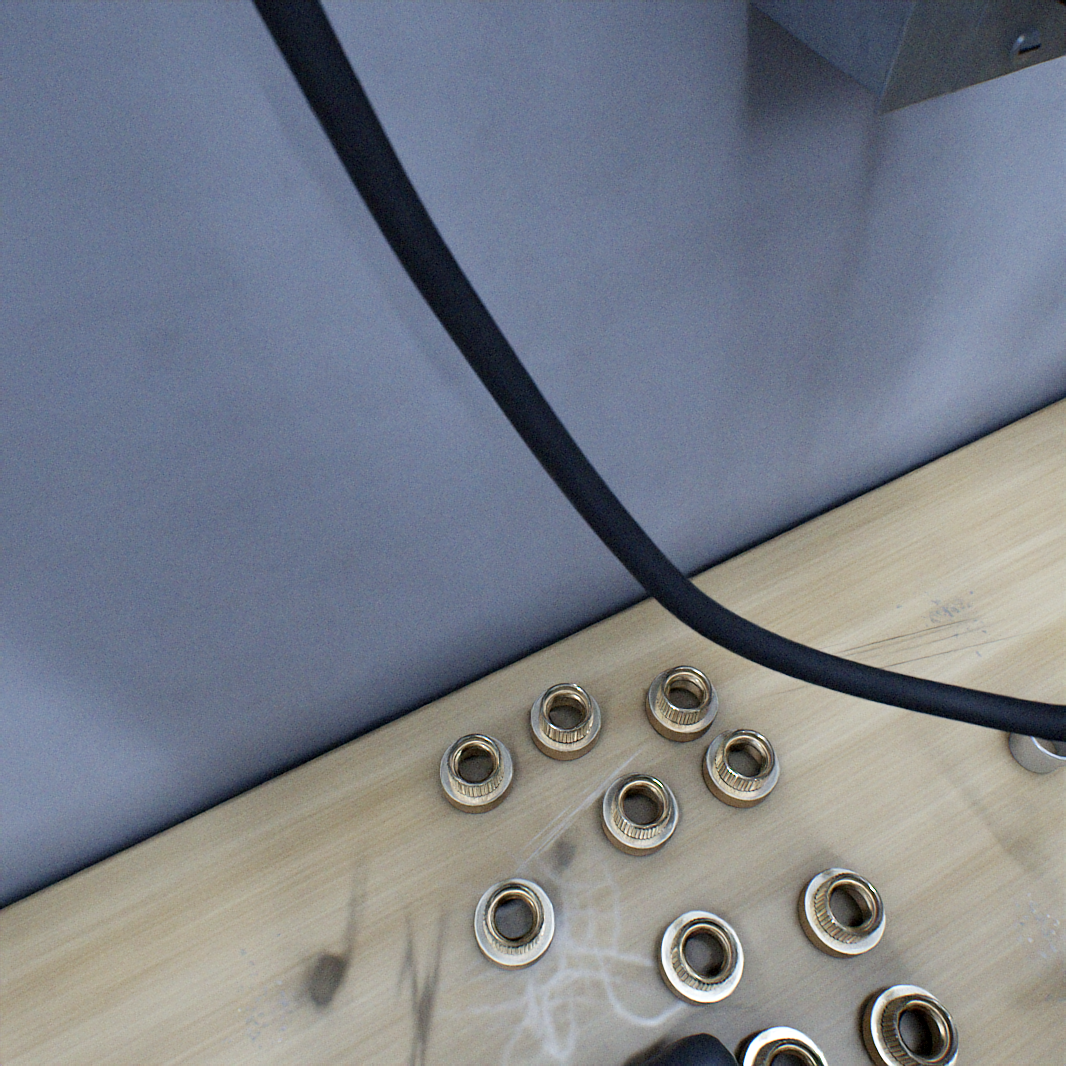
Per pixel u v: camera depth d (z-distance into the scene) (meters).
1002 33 0.174
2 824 0.300
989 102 0.267
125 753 0.304
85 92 0.147
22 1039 0.308
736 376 0.314
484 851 0.346
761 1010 0.316
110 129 0.153
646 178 0.222
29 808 0.300
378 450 0.250
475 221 0.206
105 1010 0.314
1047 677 0.391
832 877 0.321
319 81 0.104
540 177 0.206
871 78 0.175
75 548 0.222
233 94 0.158
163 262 0.176
